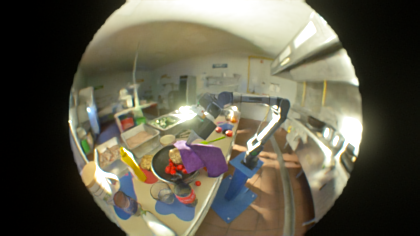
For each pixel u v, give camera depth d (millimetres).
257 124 2964
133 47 1154
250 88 3151
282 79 2508
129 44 892
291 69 1996
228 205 608
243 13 658
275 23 632
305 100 1764
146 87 4827
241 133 2318
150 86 5152
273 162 1218
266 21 691
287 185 682
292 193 512
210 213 511
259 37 1391
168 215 121
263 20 696
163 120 748
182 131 724
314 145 577
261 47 1927
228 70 3211
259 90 3041
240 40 1805
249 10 531
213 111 374
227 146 565
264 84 2829
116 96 2653
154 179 258
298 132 1080
